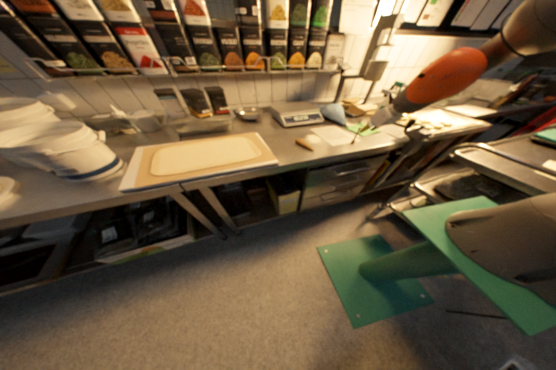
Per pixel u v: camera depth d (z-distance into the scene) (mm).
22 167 621
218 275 1031
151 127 850
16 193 521
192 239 977
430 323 876
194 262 1088
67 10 534
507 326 873
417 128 782
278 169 682
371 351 792
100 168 565
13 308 888
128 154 703
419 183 1016
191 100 701
